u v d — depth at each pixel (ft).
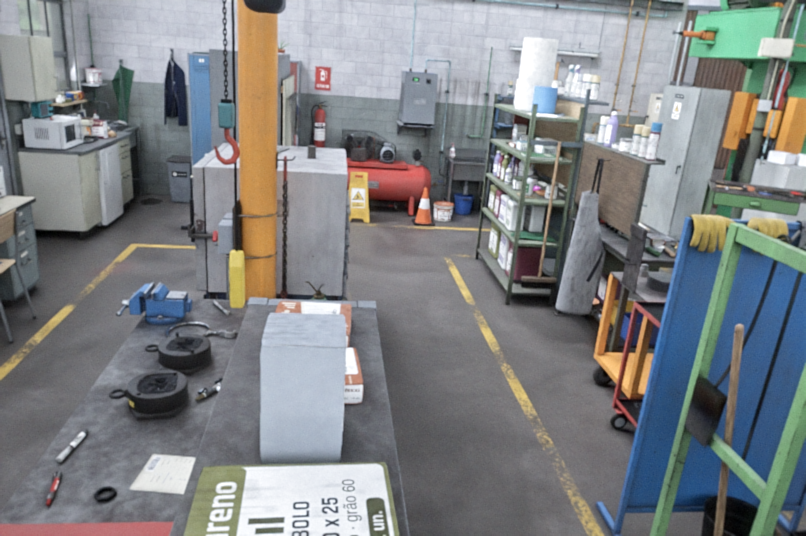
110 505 5.011
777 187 20.808
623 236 14.632
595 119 27.836
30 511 4.884
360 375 3.016
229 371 3.183
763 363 8.370
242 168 9.057
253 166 8.974
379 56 25.983
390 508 2.131
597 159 14.101
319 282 10.942
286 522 2.032
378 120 26.863
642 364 11.675
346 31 25.521
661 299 11.525
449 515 9.301
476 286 18.901
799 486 9.181
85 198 19.960
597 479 10.387
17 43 17.840
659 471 8.811
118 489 5.194
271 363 2.339
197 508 2.064
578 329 16.343
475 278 19.595
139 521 4.869
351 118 26.717
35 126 18.989
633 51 26.998
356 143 25.949
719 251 7.731
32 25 20.255
